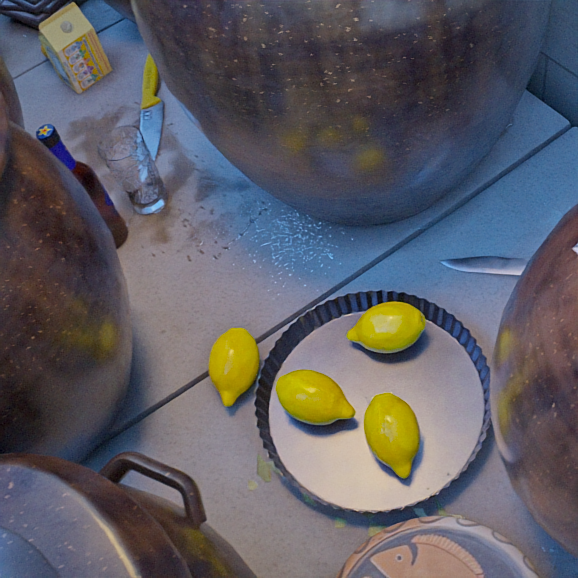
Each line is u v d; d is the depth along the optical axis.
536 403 0.465
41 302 0.529
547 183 0.952
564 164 0.971
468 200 0.962
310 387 0.725
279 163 0.713
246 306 0.870
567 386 0.434
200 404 0.784
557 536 0.498
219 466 0.731
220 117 0.679
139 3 0.653
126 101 1.165
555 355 0.448
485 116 0.712
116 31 1.313
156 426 0.769
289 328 0.807
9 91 0.907
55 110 1.173
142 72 1.214
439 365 0.789
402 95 0.619
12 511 0.362
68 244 0.573
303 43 0.574
